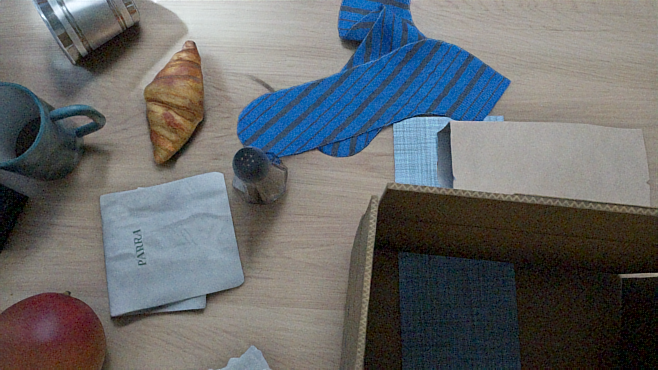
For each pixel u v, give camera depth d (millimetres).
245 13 647
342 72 631
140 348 588
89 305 595
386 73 630
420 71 629
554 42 640
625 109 626
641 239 311
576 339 587
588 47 638
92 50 620
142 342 589
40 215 611
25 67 639
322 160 619
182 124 599
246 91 632
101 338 543
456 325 588
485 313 589
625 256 405
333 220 608
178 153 621
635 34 641
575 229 299
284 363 585
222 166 619
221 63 638
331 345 587
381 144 622
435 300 592
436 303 591
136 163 620
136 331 591
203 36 643
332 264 601
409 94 627
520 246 413
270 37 643
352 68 629
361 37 628
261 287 597
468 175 560
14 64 639
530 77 633
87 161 621
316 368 584
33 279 600
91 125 596
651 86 631
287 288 597
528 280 597
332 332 590
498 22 644
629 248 355
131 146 623
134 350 588
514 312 589
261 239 606
